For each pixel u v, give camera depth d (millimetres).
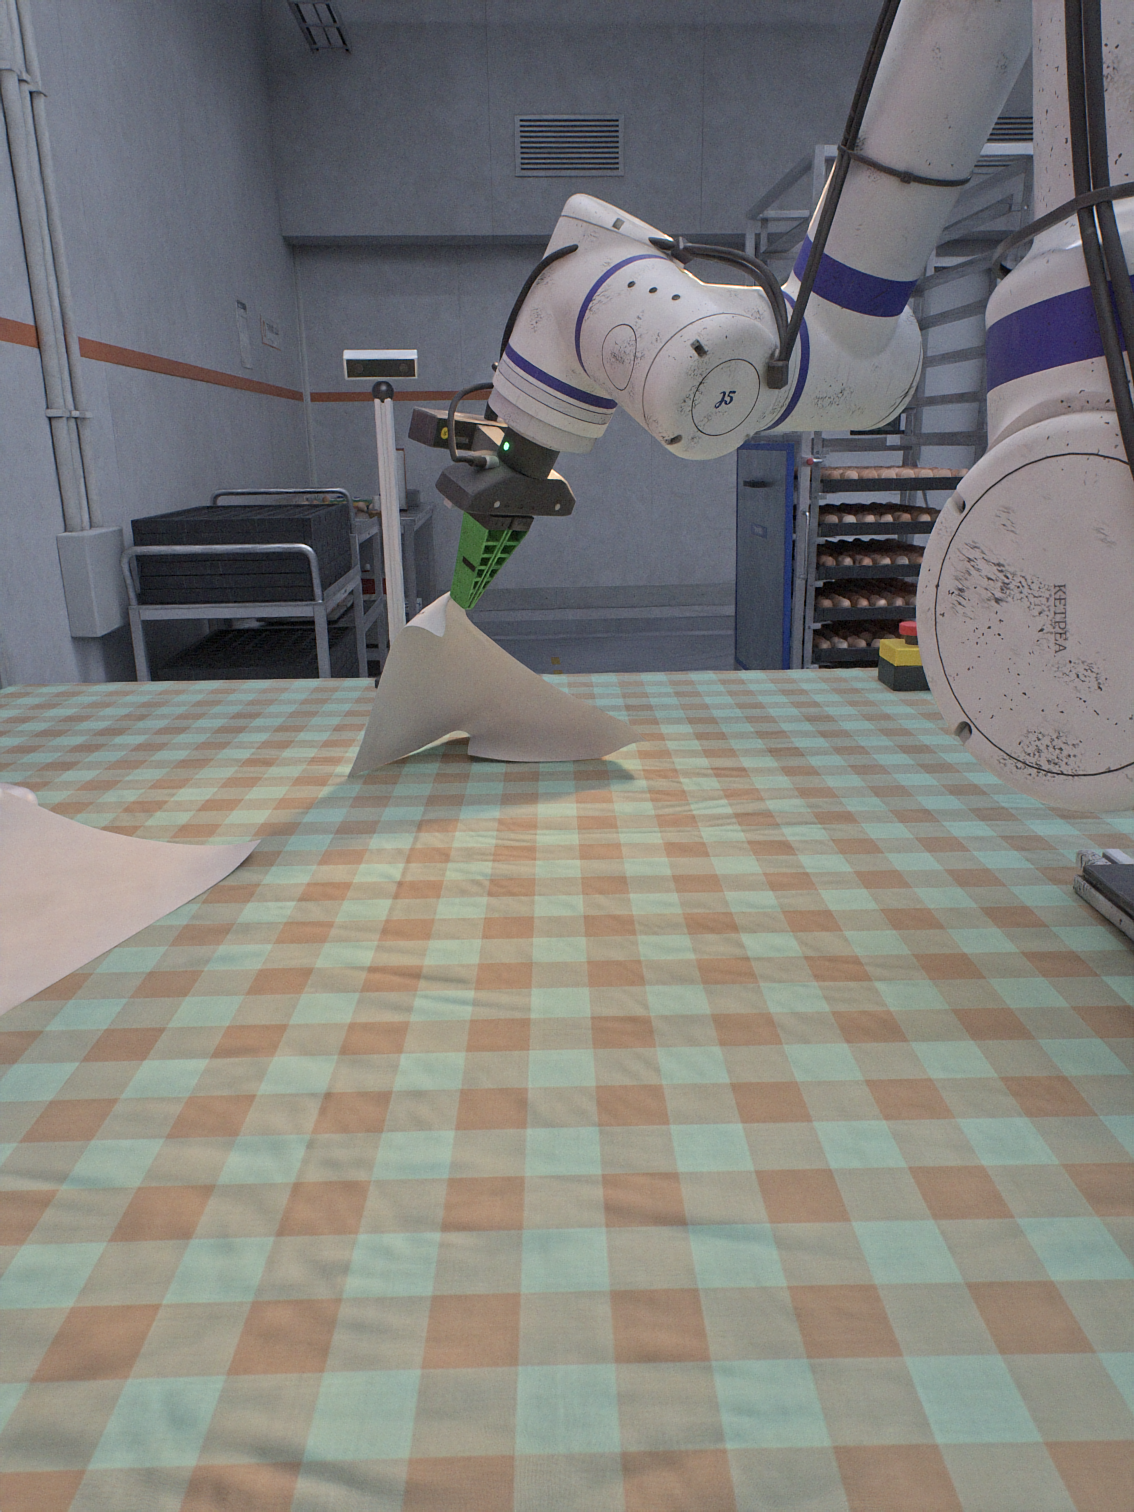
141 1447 347
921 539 7058
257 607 3154
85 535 2897
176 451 3965
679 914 725
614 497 6760
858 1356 376
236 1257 426
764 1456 340
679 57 5853
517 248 6339
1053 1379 366
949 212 729
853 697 1323
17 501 2678
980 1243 427
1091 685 418
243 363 5008
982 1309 395
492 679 1097
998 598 449
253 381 5201
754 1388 364
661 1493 328
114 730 1223
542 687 1062
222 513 3527
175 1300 405
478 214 6006
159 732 1211
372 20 5726
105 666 3213
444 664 1055
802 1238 431
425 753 1112
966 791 967
